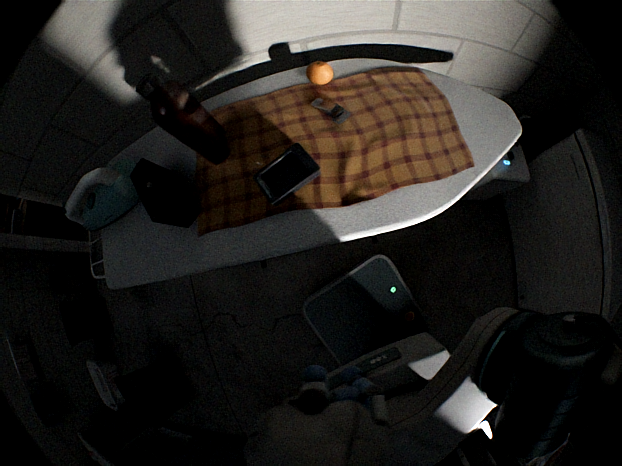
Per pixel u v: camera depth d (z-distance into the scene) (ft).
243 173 1.190
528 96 1.505
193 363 4.218
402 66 1.111
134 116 1.345
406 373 0.792
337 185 1.114
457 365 0.601
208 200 1.216
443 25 0.887
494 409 2.568
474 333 0.615
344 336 3.030
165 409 2.984
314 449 0.274
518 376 0.293
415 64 1.444
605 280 0.737
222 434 4.001
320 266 3.975
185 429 4.164
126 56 0.726
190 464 2.557
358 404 0.375
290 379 3.894
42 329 2.687
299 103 1.182
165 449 3.658
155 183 0.946
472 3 0.529
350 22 1.000
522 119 2.131
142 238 1.287
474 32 0.845
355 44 1.232
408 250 3.770
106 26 0.384
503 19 0.520
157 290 4.467
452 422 0.504
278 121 1.188
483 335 0.559
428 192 1.048
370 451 0.265
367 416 0.346
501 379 0.423
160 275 1.242
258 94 1.233
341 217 1.105
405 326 2.890
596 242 0.975
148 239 1.276
